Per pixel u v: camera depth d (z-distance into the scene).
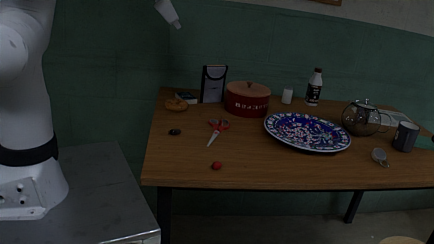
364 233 1.704
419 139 1.118
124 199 0.657
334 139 1.023
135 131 1.470
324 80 1.471
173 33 1.302
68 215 0.583
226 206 1.722
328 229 1.719
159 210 0.836
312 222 1.766
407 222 1.818
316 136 1.049
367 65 1.463
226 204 1.716
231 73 1.405
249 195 1.708
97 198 0.646
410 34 1.418
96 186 0.684
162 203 0.827
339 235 1.677
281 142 1.006
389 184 0.847
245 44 1.357
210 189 0.836
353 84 1.497
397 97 1.559
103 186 0.688
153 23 1.275
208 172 0.797
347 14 1.346
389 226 1.774
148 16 1.260
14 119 0.500
